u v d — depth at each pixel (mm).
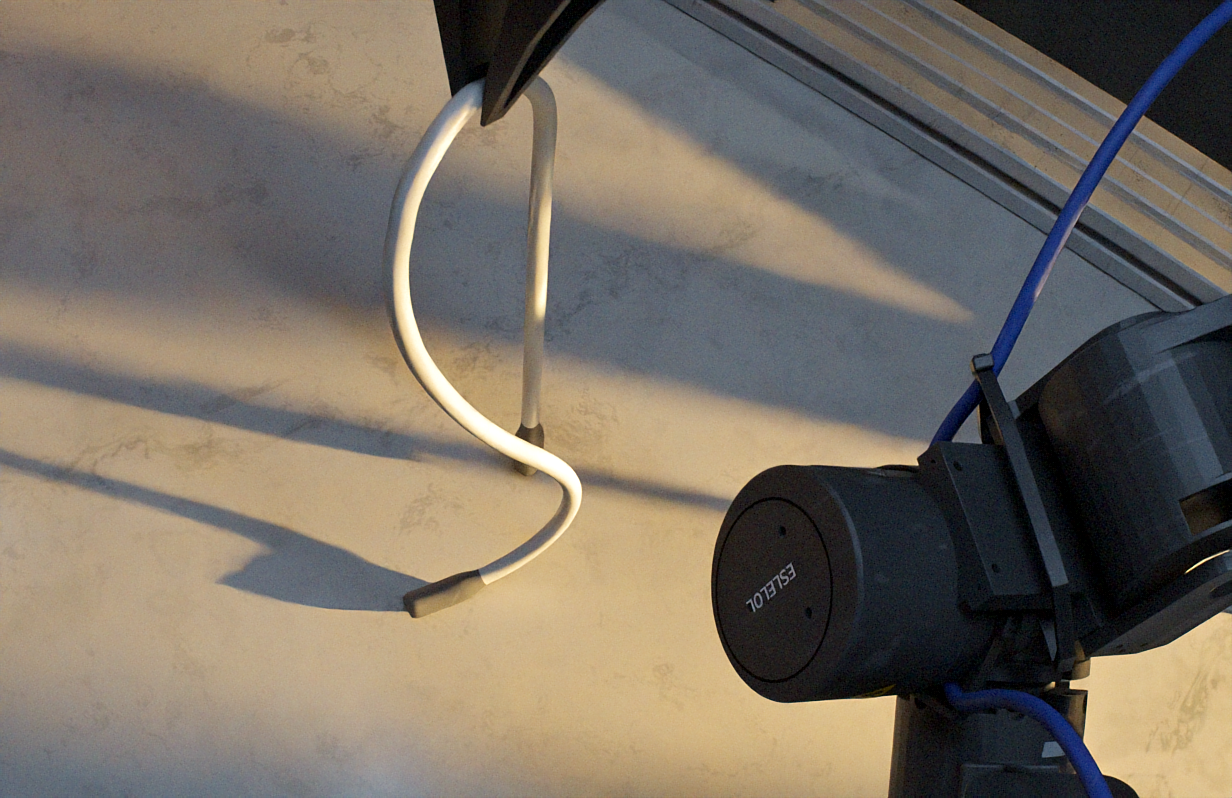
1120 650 413
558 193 816
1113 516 385
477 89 455
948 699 425
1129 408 385
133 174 805
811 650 393
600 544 719
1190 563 381
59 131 816
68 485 714
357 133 827
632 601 707
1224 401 379
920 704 443
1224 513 390
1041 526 397
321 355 758
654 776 667
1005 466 417
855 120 856
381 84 845
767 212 819
